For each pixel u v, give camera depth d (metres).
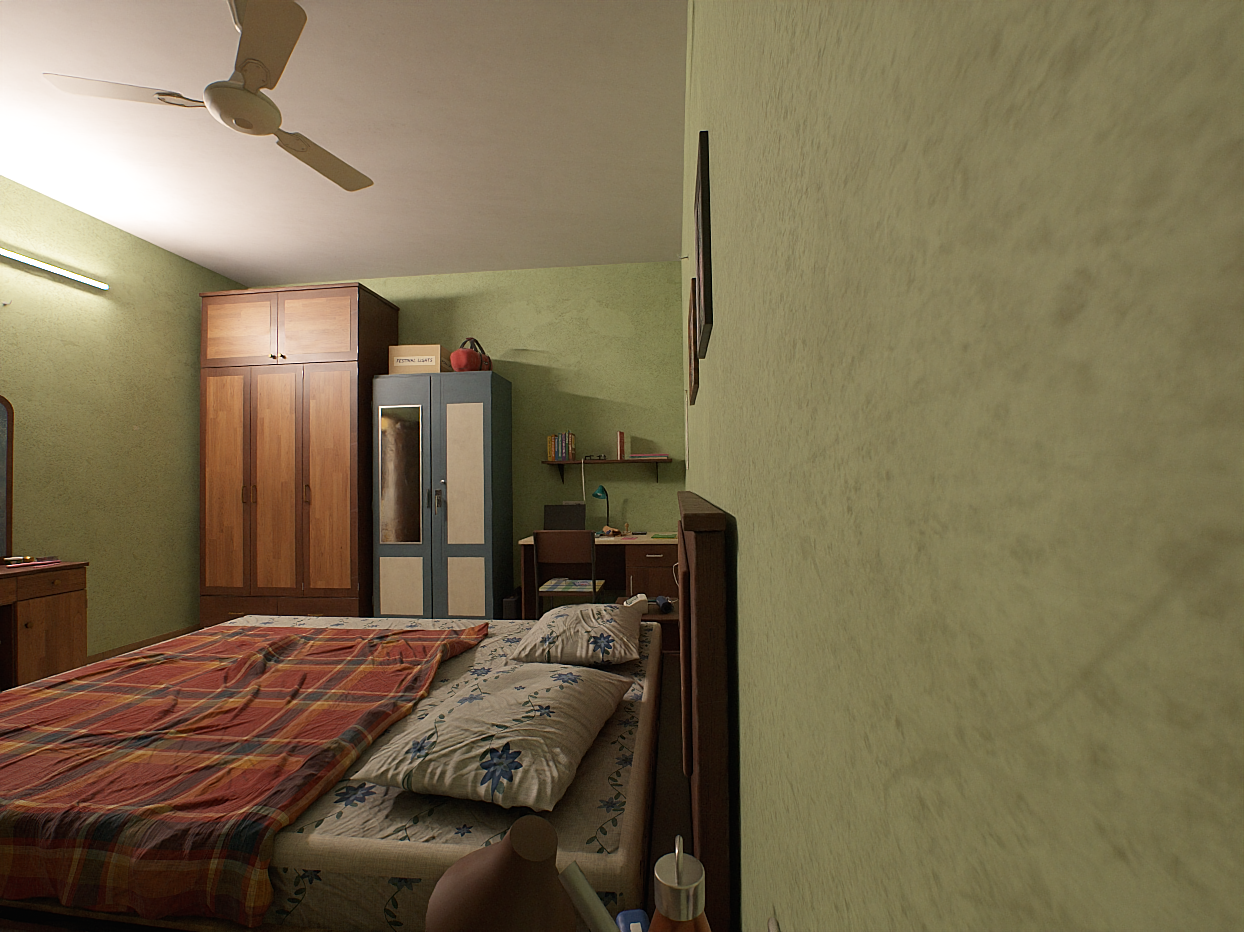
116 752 1.154
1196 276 0.078
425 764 0.978
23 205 2.927
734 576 0.740
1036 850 0.116
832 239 0.262
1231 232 0.072
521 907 0.360
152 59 2.095
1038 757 0.116
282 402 3.905
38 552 2.995
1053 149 0.108
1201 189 0.077
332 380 3.870
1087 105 0.098
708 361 1.209
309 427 3.881
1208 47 0.074
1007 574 0.127
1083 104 0.099
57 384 3.110
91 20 1.895
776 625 0.430
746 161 0.547
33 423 2.982
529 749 0.992
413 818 0.941
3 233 2.834
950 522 0.154
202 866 0.849
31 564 2.751
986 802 0.136
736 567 0.714
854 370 0.234
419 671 1.655
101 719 1.330
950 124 0.148
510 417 4.289
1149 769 0.087
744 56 0.541
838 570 0.263
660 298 4.245
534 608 3.985
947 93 0.149
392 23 1.979
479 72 2.239
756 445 0.522
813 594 0.312
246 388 3.939
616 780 1.059
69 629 2.796
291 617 2.411
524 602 3.727
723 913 0.717
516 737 1.011
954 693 0.152
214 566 3.929
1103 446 0.097
